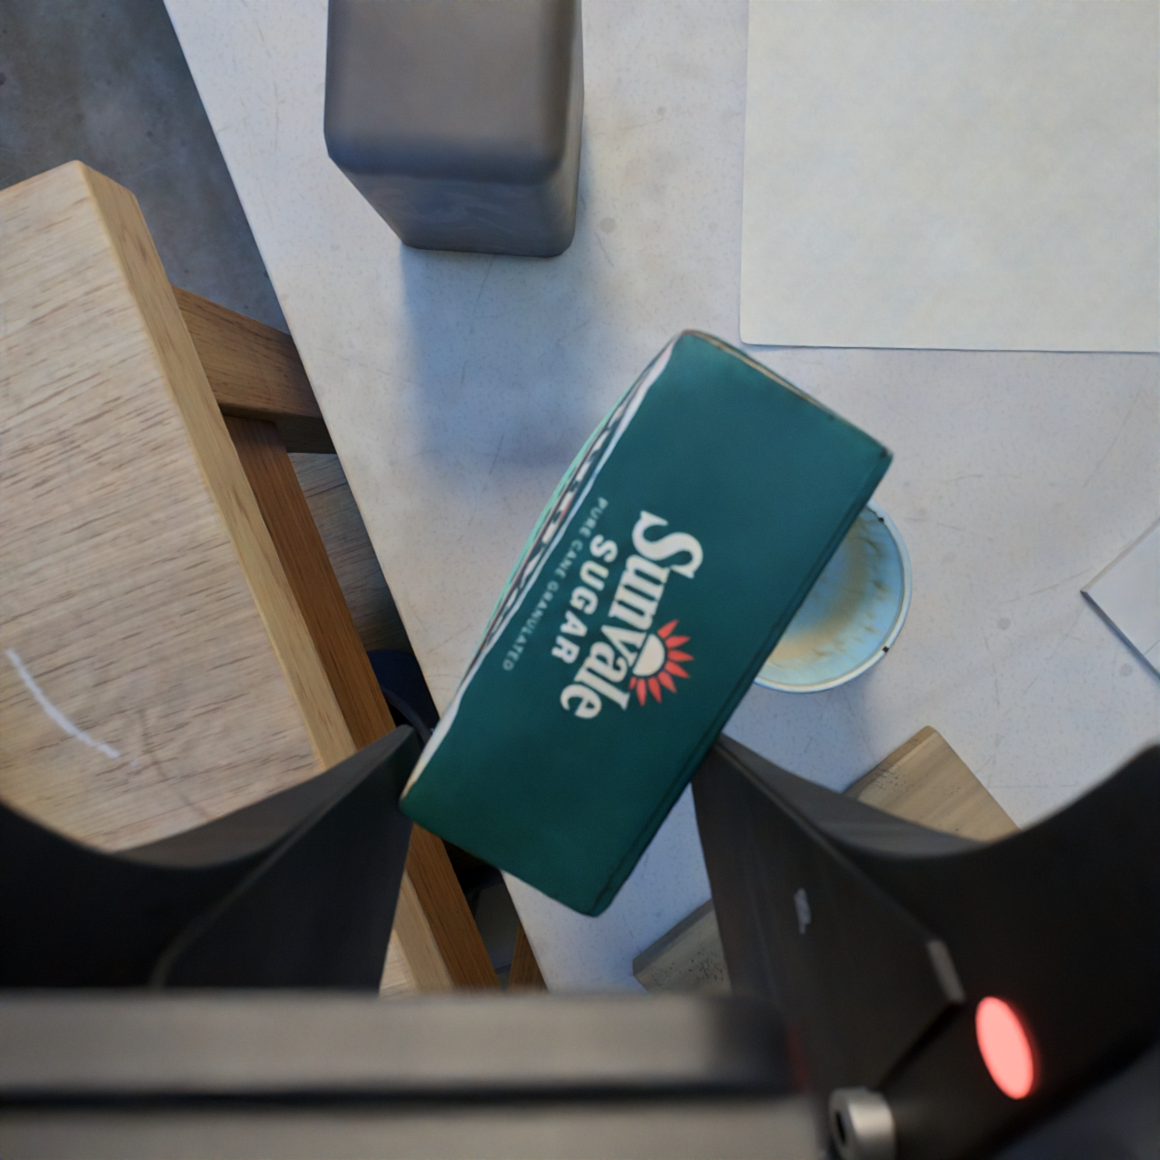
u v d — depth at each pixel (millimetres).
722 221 380
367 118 264
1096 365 385
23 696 313
